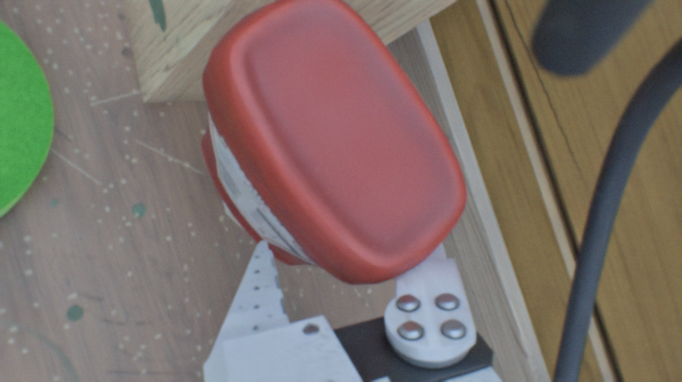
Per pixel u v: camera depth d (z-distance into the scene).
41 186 0.278
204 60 0.281
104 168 0.301
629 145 0.072
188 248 0.322
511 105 0.355
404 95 0.133
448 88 0.378
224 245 0.338
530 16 0.329
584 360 0.360
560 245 0.353
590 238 0.084
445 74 0.379
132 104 0.320
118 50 0.322
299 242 0.142
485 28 0.355
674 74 0.059
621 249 0.322
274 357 0.119
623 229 0.318
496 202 0.383
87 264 0.284
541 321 0.378
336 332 0.131
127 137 0.313
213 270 0.329
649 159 0.297
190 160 0.336
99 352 0.278
